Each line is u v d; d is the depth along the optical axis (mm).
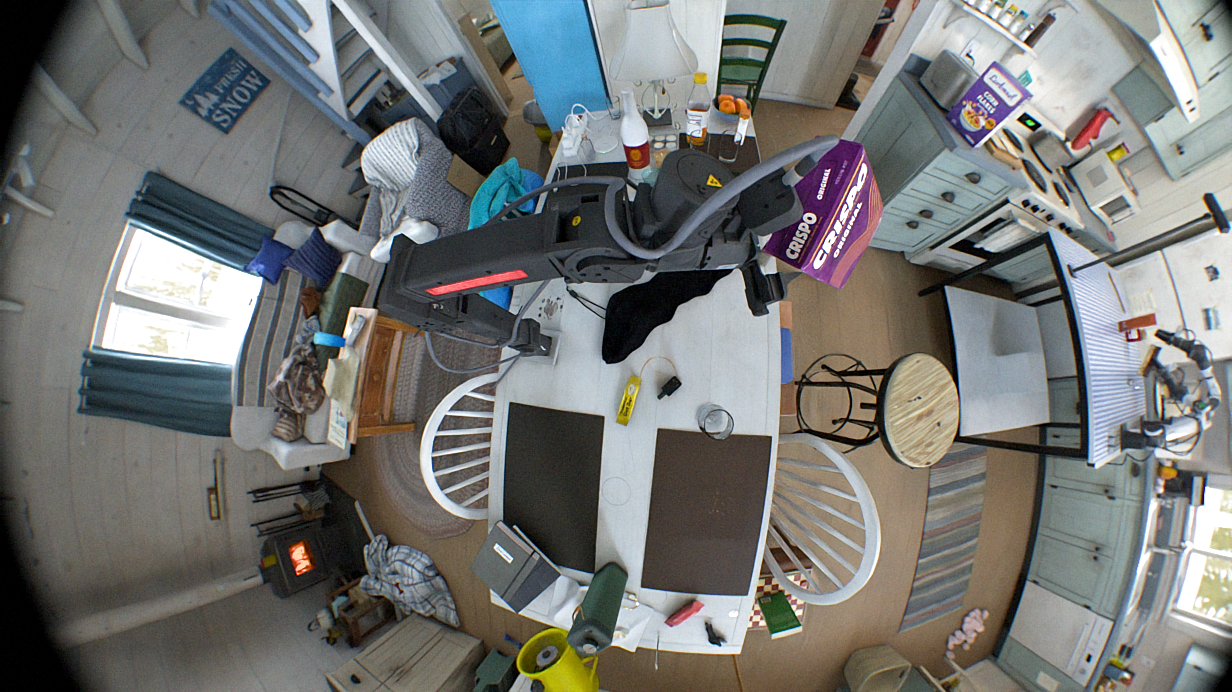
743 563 473
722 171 157
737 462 530
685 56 494
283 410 967
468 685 759
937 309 1187
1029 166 415
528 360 642
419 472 1366
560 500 555
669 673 921
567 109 1163
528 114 1555
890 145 792
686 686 880
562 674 729
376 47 688
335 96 856
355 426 975
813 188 225
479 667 843
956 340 930
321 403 1179
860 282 1300
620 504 541
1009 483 809
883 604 841
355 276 1469
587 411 597
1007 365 770
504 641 1047
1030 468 773
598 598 382
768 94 1678
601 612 347
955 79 381
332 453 1238
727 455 536
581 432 585
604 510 541
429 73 1300
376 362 1145
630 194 716
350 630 691
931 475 982
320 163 1288
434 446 1391
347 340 1034
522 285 693
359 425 1014
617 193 720
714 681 871
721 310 610
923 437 464
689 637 437
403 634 830
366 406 1070
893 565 901
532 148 1868
